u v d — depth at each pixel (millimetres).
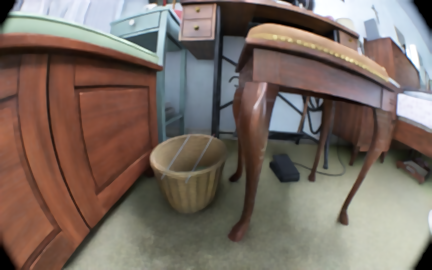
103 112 252
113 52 223
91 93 210
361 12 575
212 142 551
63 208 134
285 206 400
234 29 741
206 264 227
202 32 509
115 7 662
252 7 471
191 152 579
